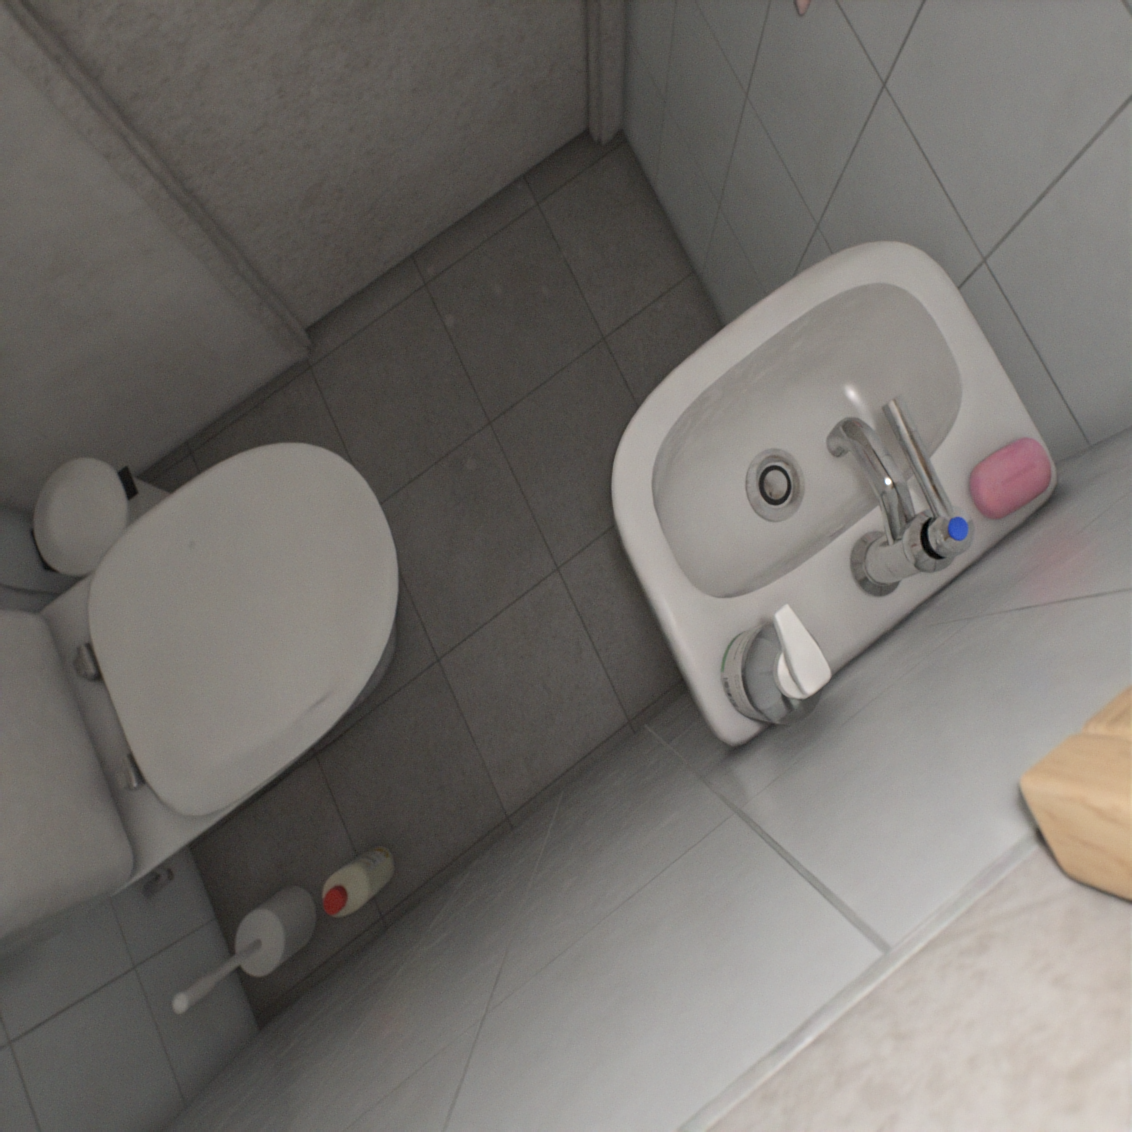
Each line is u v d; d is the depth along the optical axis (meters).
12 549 1.327
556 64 1.391
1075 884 0.198
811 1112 0.191
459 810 1.438
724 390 0.699
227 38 0.970
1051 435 0.797
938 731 0.350
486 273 1.576
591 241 1.584
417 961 0.816
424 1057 0.464
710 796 0.550
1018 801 0.245
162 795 1.000
